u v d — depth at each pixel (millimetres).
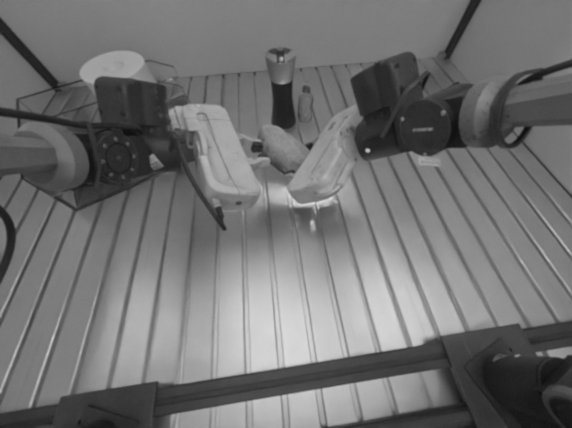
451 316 387
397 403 331
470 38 704
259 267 431
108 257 445
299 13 641
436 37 743
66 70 684
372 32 706
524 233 471
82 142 200
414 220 479
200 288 413
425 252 444
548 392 217
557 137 520
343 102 676
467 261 434
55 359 360
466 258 437
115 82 236
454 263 433
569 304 396
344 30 691
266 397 311
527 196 507
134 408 301
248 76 746
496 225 475
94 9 578
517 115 162
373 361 331
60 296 407
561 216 482
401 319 391
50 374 350
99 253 447
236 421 322
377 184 539
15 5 553
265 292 408
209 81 734
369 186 523
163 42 656
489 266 429
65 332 379
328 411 327
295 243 468
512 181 533
